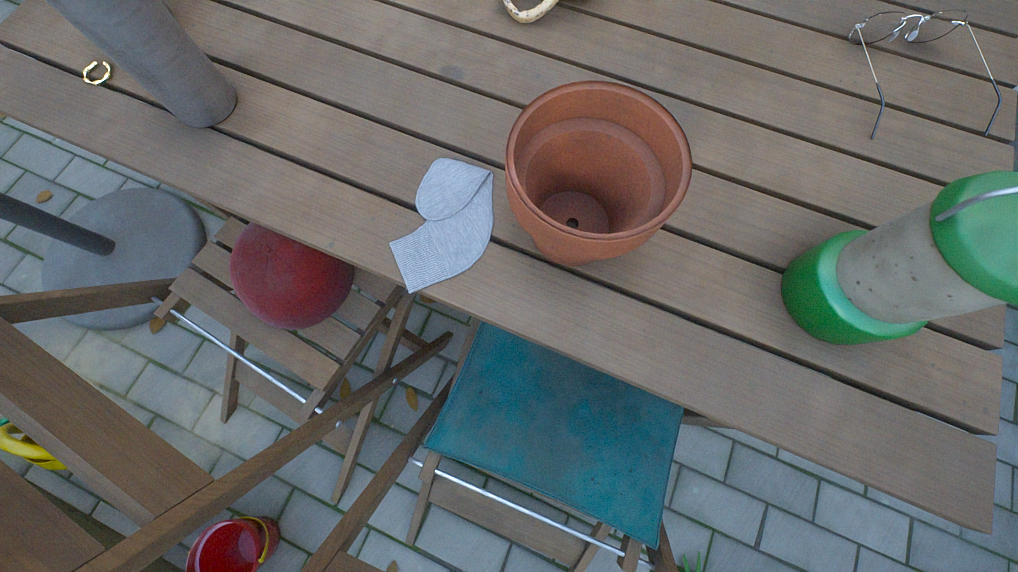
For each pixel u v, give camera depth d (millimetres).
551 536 842
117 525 982
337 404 642
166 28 367
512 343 617
